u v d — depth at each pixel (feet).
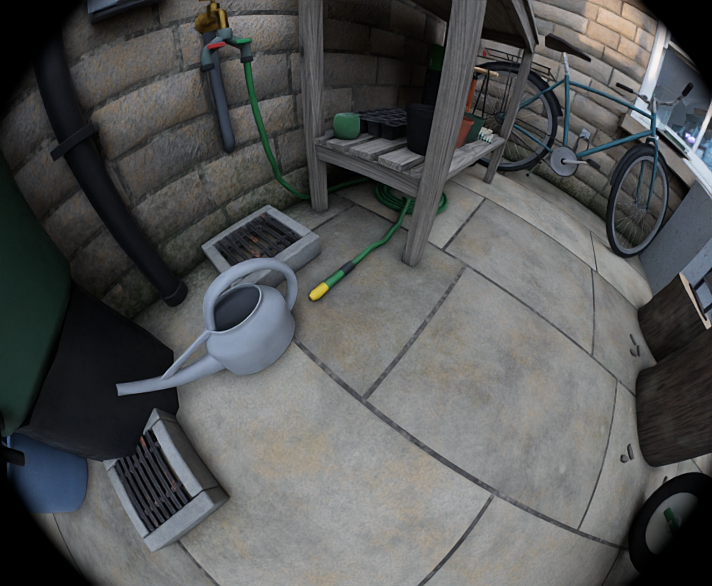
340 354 1.605
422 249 2.004
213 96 1.155
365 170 1.779
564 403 1.312
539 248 2.495
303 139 2.180
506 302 1.936
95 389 0.606
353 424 1.310
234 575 0.534
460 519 0.888
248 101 1.449
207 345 1.174
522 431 1.228
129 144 0.889
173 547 0.538
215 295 1.025
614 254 2.736
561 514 0.733
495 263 2.245
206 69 0.802
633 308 1.949
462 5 0.492
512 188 3.552
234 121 1.480
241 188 1.985
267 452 1.149
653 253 2.372
